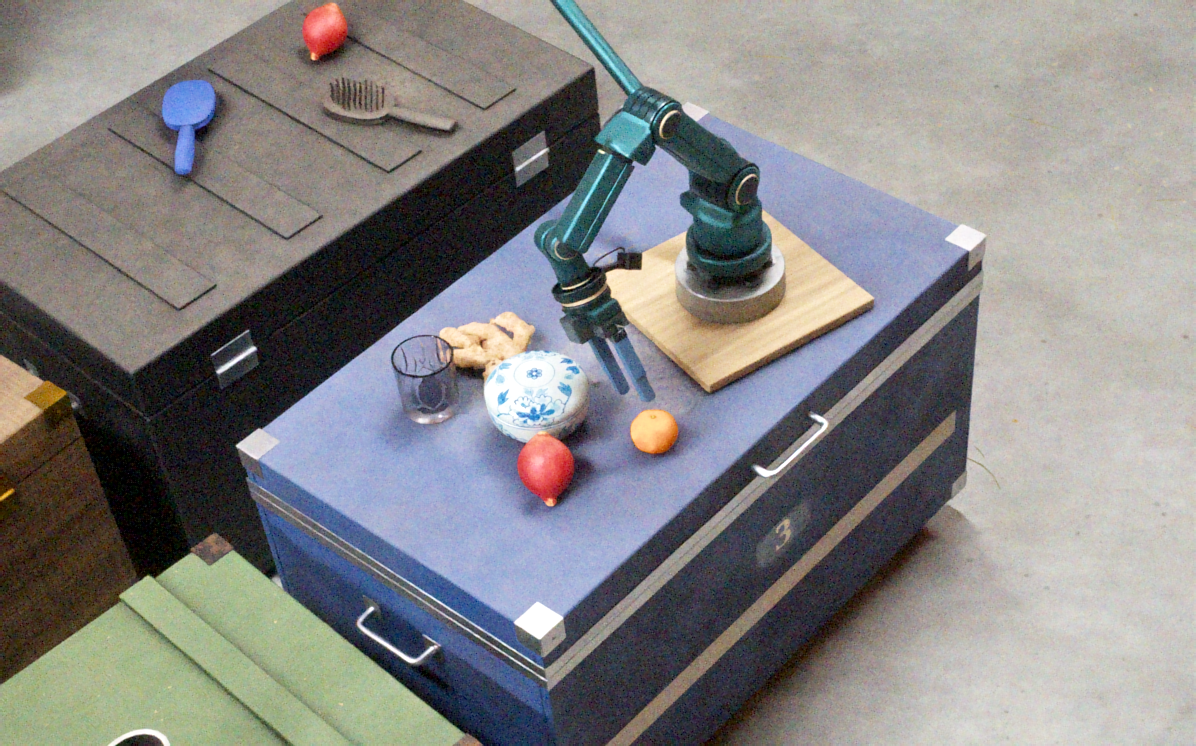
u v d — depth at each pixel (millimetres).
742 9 4411
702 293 2820
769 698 3166
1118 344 3633
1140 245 3806
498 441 2745
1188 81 4127
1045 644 3197
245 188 3177
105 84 4399
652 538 2613
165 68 4423
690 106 3208
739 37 4343
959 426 3217
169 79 3398
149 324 2987
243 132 3284
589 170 2539
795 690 3173
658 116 2510
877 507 3121
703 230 2771
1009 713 3113
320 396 2830
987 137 4054
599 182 2508
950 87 4172
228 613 2703
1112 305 3702
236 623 2691
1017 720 3103
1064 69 4184
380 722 2563
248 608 2707
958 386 3138
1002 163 3996
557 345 2864
